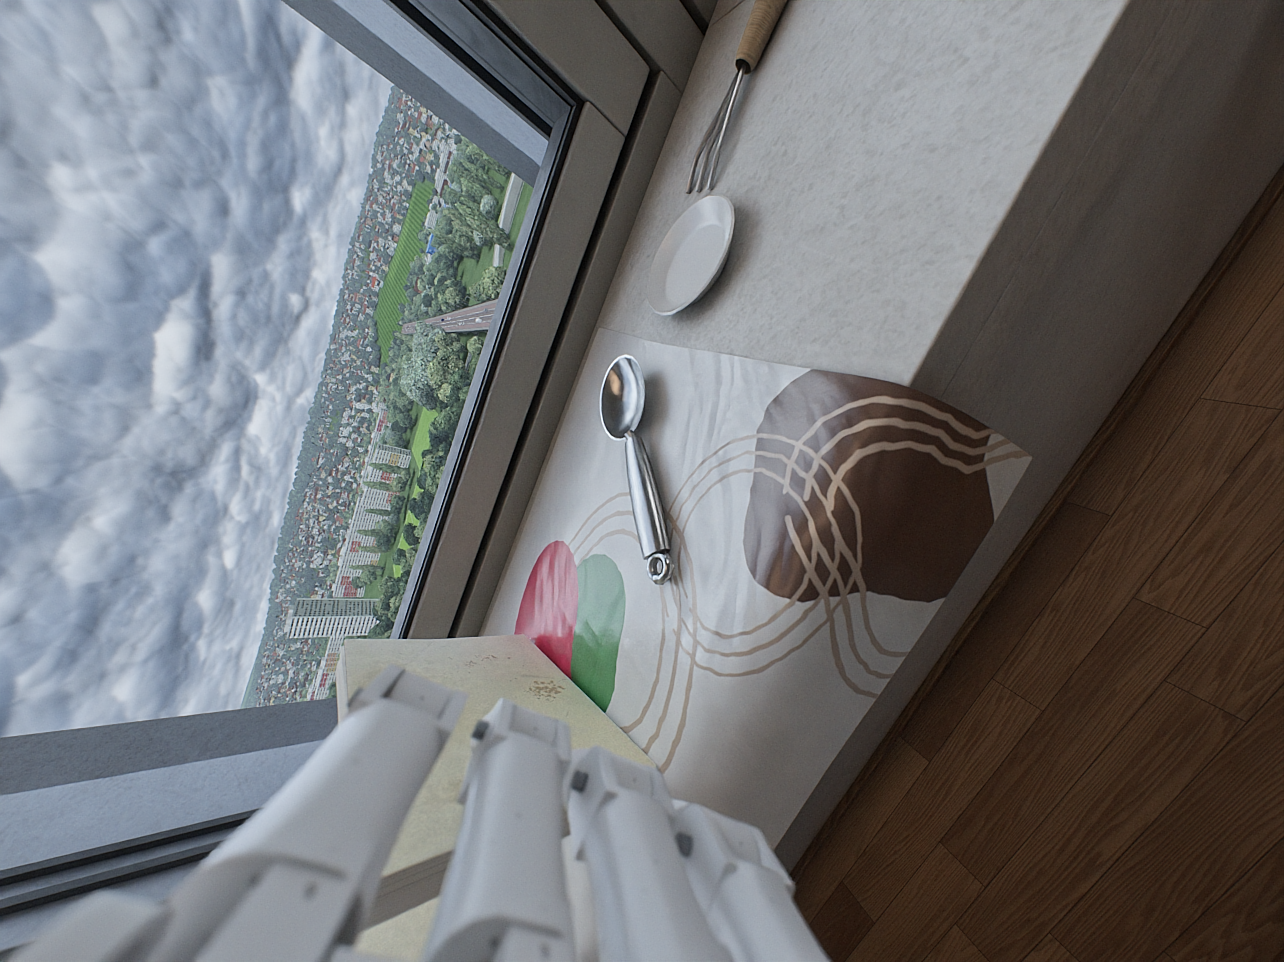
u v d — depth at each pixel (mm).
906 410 172
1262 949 426
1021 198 158
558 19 309
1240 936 436
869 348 189
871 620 195
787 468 206
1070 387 391
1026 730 589
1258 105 338
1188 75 239
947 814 637
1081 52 149
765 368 234
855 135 219
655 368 321
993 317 189
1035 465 449
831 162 227
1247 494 486
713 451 254
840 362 199
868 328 192
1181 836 475
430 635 476
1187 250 414
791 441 208
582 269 412
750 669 204
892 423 175
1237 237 505
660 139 383
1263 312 502
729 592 219
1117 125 176
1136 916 488
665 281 326
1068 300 288
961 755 638
